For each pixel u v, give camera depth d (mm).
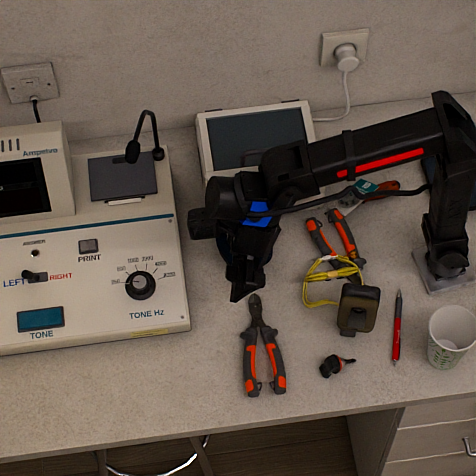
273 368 1689
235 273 1541
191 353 1730
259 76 1865
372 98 1971
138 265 1741
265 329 1728
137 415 1677
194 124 1963
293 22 1752
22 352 1719
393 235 1837
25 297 1721
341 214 1837
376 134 1418
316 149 1433
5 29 1669
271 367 1715
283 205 1460
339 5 1731
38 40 1703
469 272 1782
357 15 1759
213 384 1702
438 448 1969
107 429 1666
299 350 1730
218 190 1458
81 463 2408
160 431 1663
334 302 1753
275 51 1811
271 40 1784
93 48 1738
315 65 1860
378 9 1753
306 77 1887
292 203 1459
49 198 1740
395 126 1415
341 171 1429
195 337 1744
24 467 2405
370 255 1818
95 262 1741
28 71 1742
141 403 1687
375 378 1703
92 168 1800
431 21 1800
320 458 2405
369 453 2169
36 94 1797
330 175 1431
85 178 1798
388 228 1845
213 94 1892
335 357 1688
